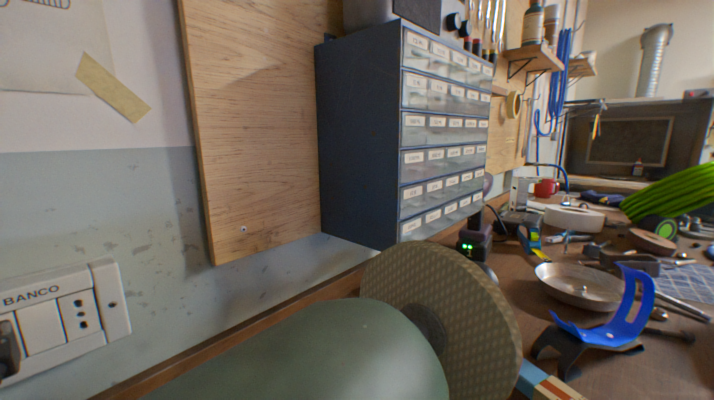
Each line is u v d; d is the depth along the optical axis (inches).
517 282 24.12
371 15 15.08
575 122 96.13
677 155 81.96
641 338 17.45
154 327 13.71
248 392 4.71
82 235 11.39
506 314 8.14
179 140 13.42
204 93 12.90
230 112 13.85
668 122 81.49
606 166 92.67
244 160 14.68
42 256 10.66
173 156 13.33
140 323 13.26
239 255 15.18
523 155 51.03
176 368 13.94
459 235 28.51
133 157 12.25
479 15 30.21
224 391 4.69
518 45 44.37
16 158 9.89
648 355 16.13
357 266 23.86
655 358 15.91
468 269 8.58
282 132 16.08
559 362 14.58
